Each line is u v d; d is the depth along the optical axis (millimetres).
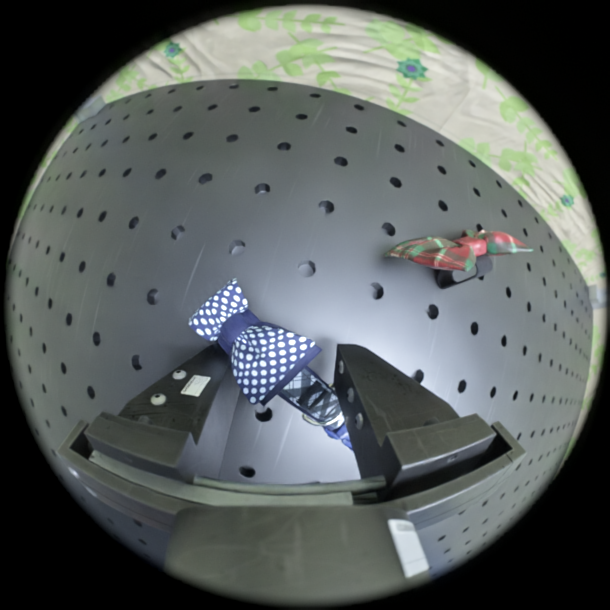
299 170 174
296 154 176
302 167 174
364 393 82
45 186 144
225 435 83
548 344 186
